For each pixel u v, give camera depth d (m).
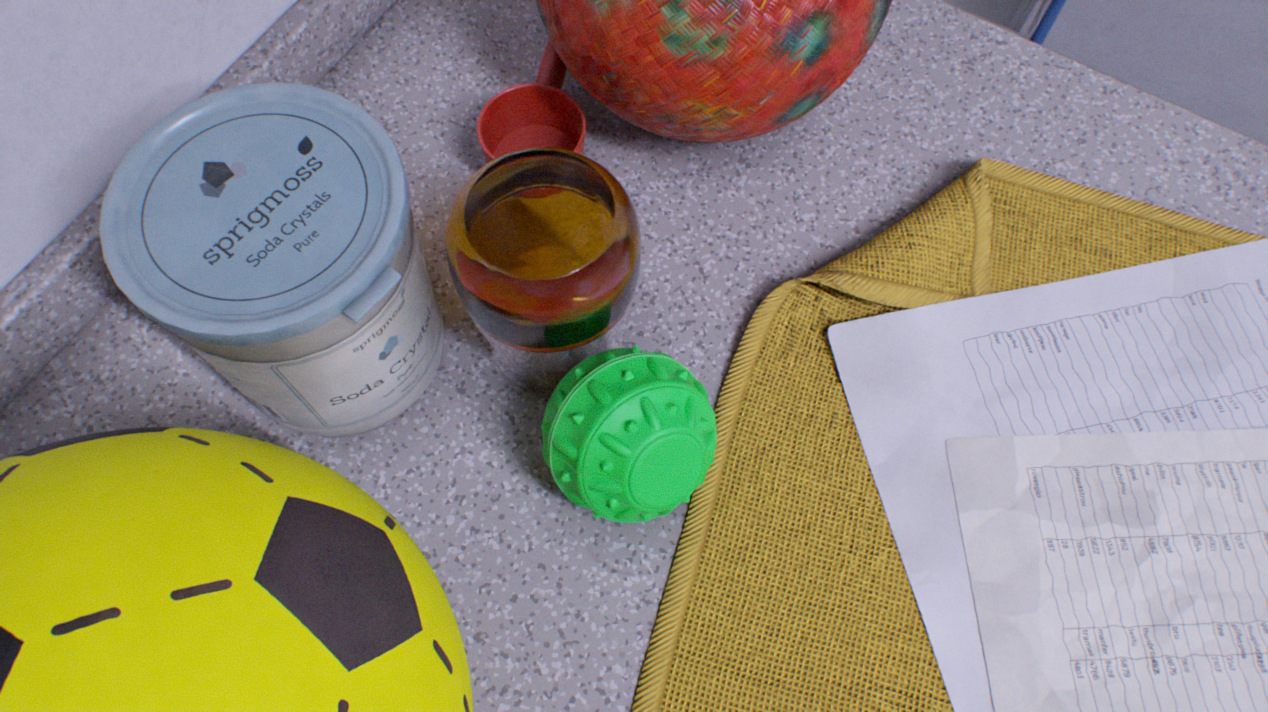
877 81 0.533
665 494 0.380
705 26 0.384
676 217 0.493
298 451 0.437
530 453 0.438
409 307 0.385
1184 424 0.448
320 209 0.346
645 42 0.395
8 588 0.220
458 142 0.510
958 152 0.513
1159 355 0.463
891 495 0.432
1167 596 0.414
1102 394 0.454
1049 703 0.394
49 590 0.220
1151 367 0.460
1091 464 0.439
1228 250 0.488
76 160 0.429
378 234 0.341
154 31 0.431
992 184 0.499
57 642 0.213
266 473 0.274
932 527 0.426
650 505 0.378
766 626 0.407
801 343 0.463
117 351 0.456
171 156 0.354
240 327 0.323
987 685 0.398
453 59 0.534
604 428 0.368
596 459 0.370
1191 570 0.419
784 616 0.409
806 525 0.426
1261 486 0.436
